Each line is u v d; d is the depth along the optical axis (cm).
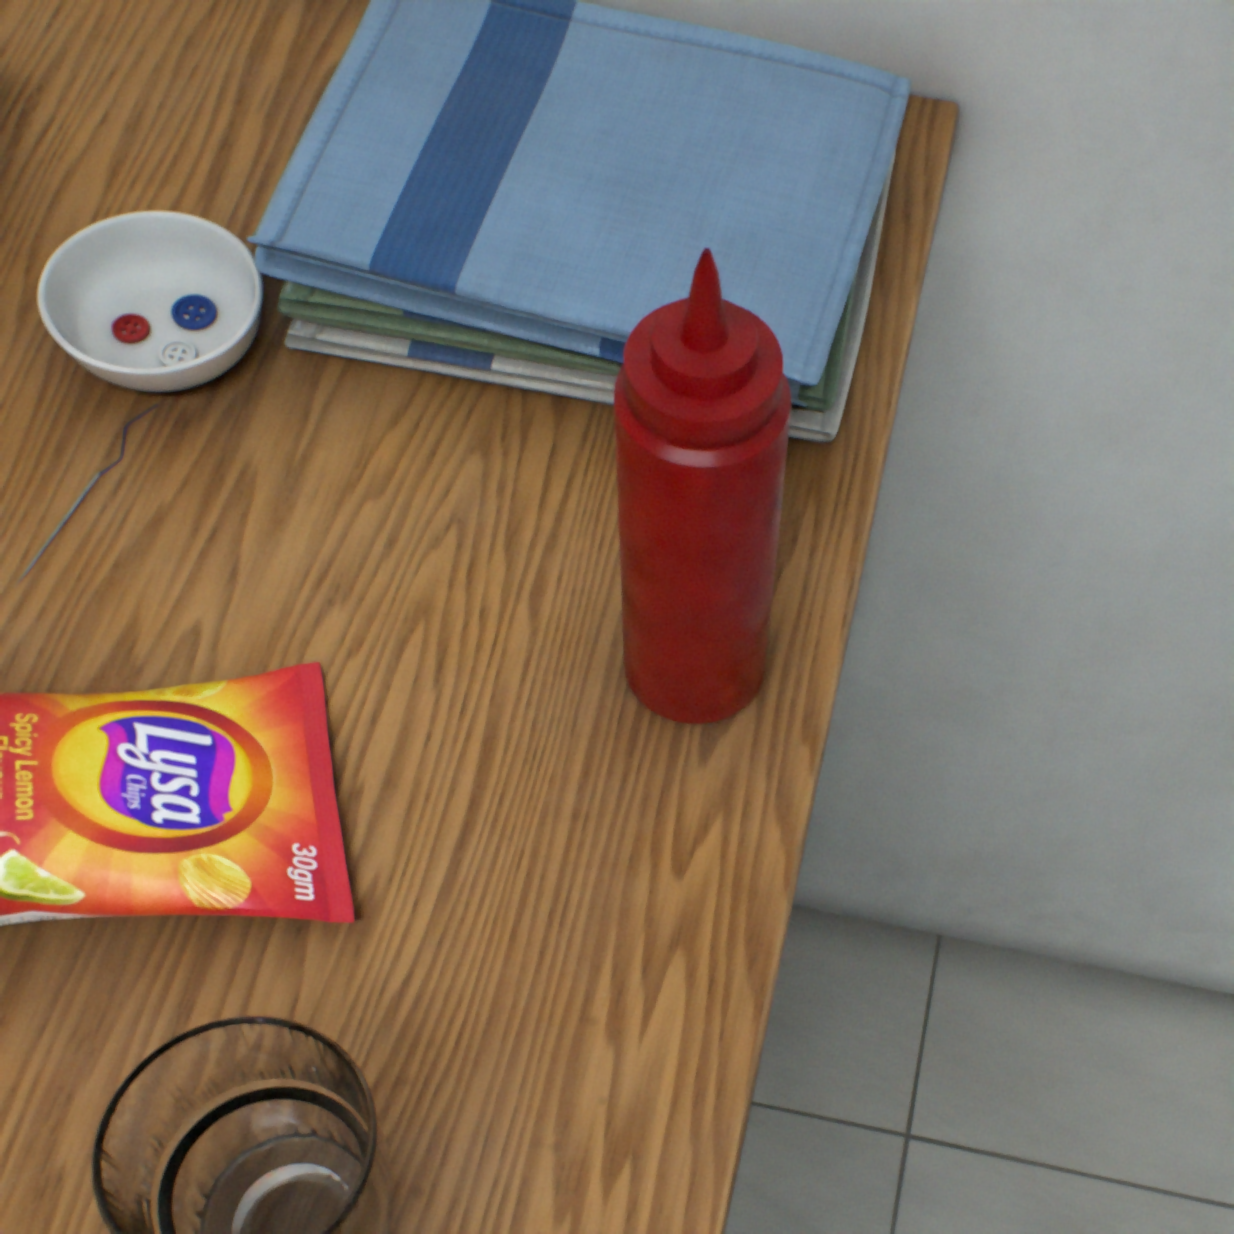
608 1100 58.4
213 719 62.4
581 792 63.8
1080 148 82.6
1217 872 140.2
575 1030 59.5
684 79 73.0
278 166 77.3
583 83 72.6
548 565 68.4
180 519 68.5
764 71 73.3
